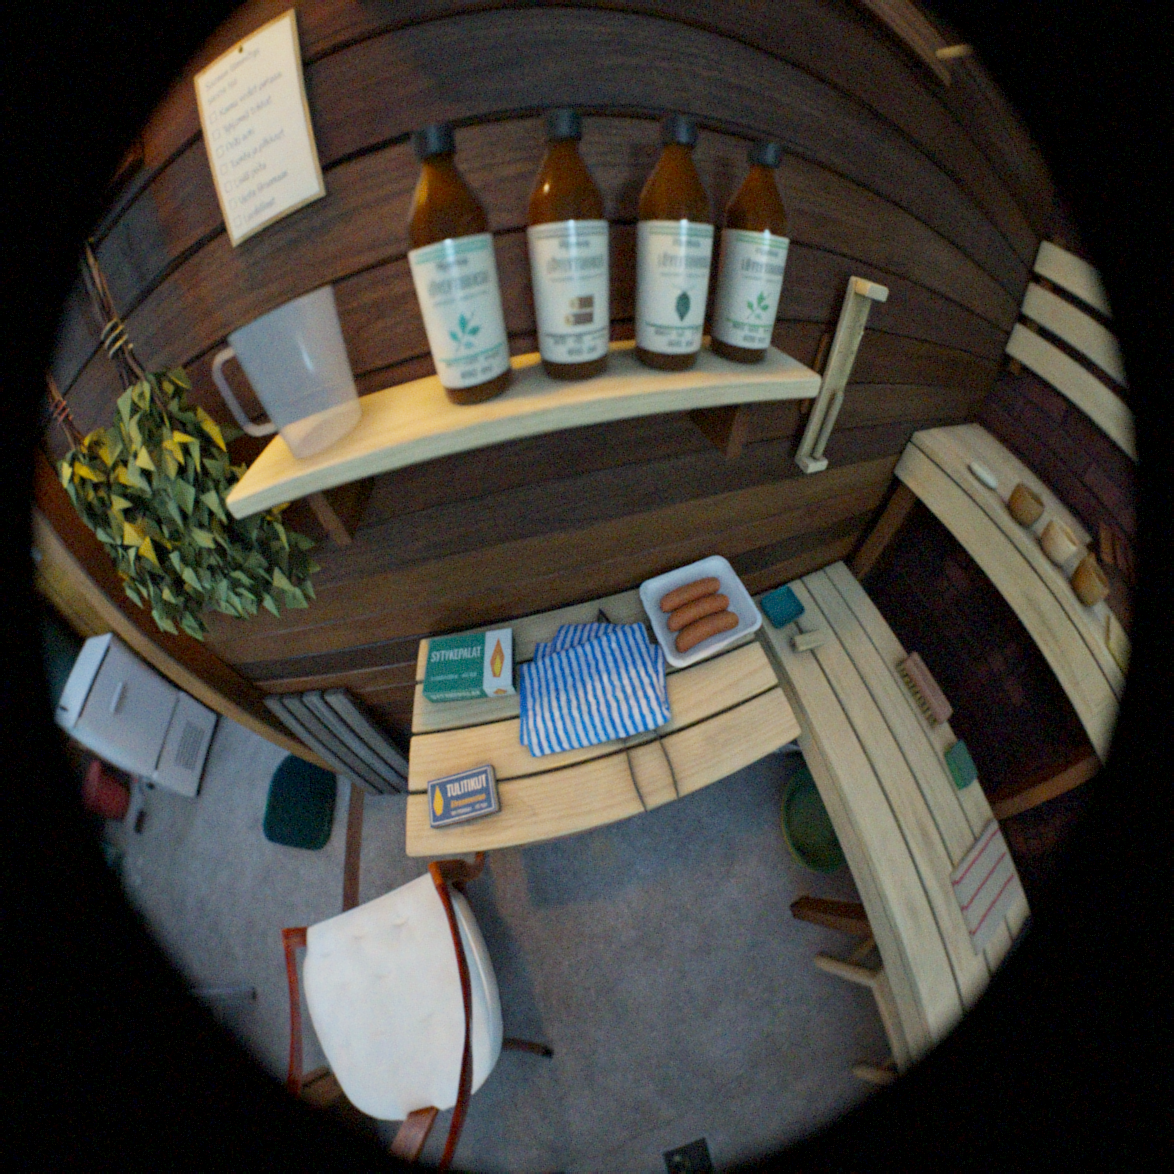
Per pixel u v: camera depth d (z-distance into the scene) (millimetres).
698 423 402
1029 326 372
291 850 753
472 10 125
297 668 579
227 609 273
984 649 663
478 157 205
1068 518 330
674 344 252
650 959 638
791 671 684
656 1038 473
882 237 294
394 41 122
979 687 670
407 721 859
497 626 610
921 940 237
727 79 184
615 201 253
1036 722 413
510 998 565
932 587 905
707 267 220
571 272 205
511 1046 387
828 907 526
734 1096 302
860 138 211
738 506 582
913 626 1003
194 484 197
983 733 625
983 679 657
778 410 459
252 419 271
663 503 527
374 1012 301
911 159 216
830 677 656
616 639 525
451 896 533
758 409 449
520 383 268
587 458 437
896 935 274
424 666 554
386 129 167
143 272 118
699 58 171
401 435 224
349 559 436
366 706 725
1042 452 423
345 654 583
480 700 513
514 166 217
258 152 128
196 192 115
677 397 255
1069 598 217
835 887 661
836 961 466
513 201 236
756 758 422
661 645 524
